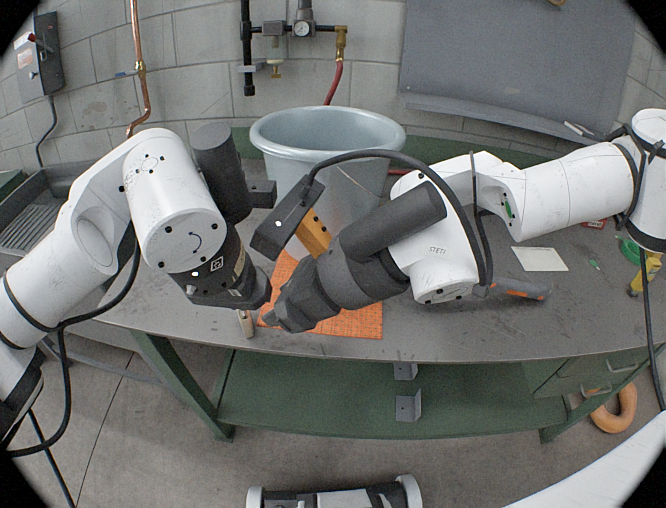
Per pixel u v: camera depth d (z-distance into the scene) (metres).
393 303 0.574
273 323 0.411
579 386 0.675
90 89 0.908
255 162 1.029
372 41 0.820
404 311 0.560
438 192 0.247
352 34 0.810
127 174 0.207
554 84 0.800
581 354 0.471
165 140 0.224
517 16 0.682
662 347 0.553
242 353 1.188
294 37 0.824
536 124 0.770
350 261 0.301
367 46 0.832
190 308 0.542
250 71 0.834
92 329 0.798
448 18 0.730
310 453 1.080
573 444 1.010
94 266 0.196
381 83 0.906
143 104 0.968
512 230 0.272
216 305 0.382
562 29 0.668
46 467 0.770
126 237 0.742
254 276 0.381
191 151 1.098
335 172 0.467
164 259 0.201
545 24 0.674
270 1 0.748
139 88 0.925
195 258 0.221
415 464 1.045
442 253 0.246
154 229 0.177
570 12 0.619
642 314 0.534
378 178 0.520
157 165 0.202
